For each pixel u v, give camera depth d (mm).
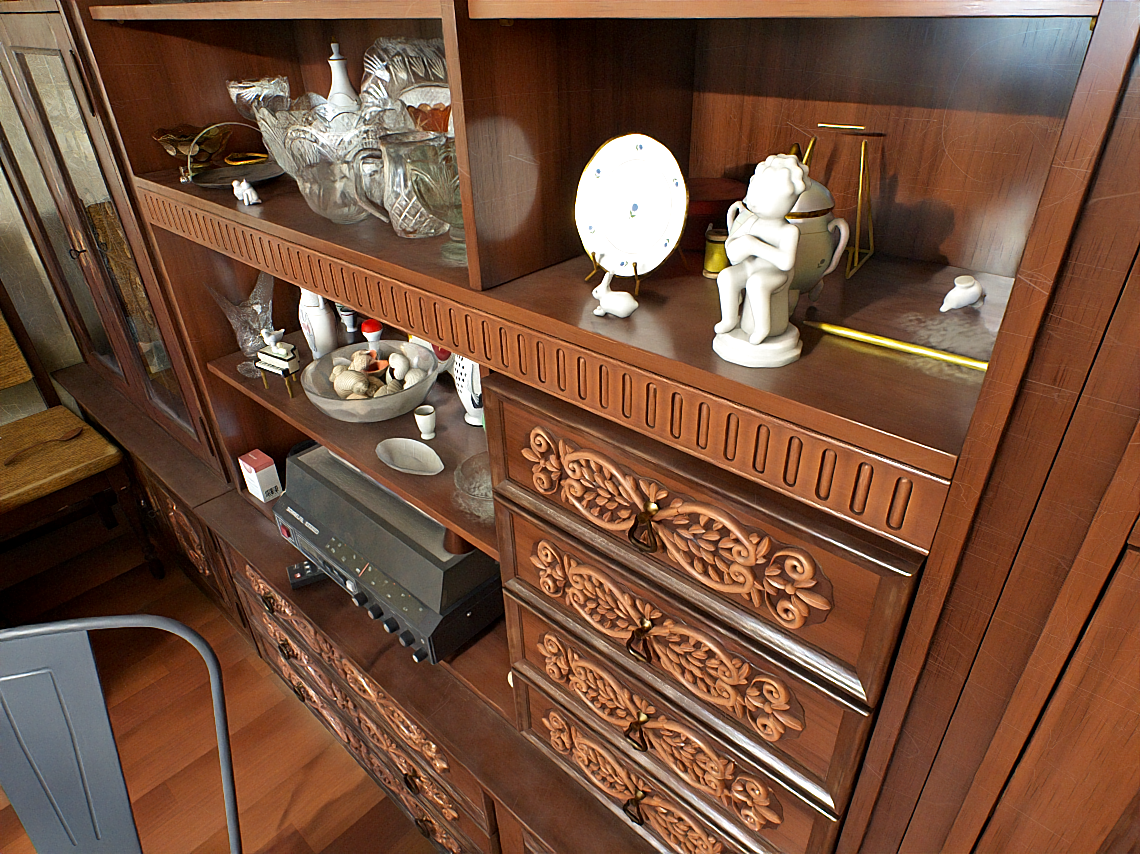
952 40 652
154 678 1858
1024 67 624
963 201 699
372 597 1204
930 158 703
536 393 712
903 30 675
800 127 777
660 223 672
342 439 1178
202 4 876
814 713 617
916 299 657
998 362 403
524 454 750
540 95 677
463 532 974
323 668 1431
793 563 554
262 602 1568
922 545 483
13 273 2086
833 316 630
